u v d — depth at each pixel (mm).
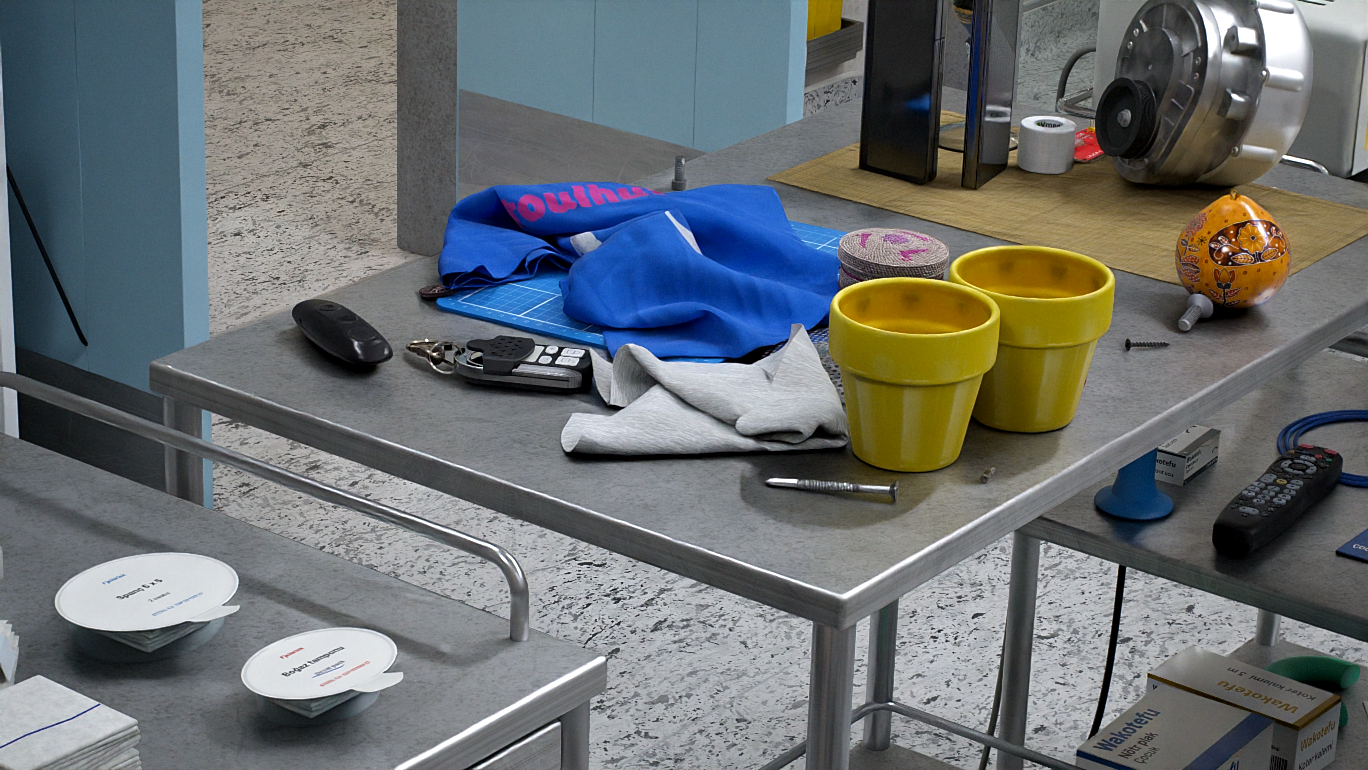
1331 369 3301
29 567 1826
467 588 3928
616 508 1927
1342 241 2422
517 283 2276
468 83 4817
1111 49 2809
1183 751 3046
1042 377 2032
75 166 3649
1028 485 1979
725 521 1915
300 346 2158
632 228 2222
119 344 3687
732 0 4477
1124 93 2500
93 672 1709
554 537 4074
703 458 2002
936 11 2461
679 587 3949
